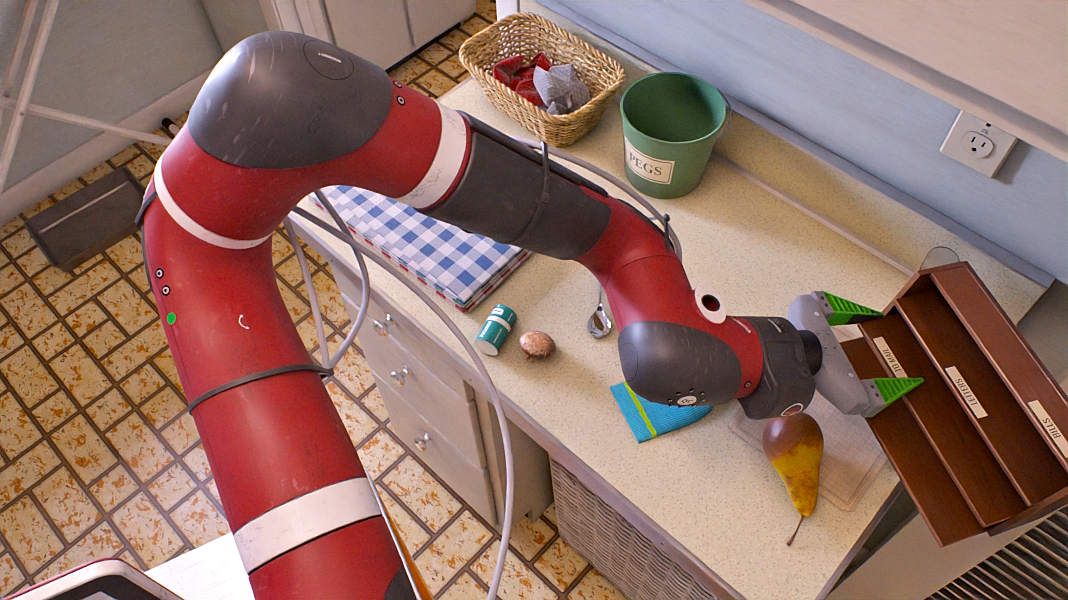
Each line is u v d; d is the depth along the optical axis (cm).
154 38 243.9
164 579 92.6
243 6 225.7
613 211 77.1
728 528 89.6
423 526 183.6
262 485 55.8
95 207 242.4
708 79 116.6
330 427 59.8
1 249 234.1
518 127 127.1
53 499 189.2
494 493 157.0
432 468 178.2
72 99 235.3
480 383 101.6
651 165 111.6
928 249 104.6
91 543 182.9
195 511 186.8
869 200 106.6
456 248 109.8
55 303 222.3
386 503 186.9
